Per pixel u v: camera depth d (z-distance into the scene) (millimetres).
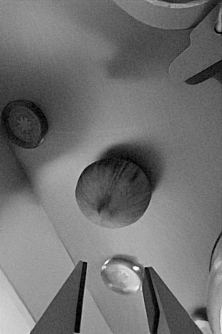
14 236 286
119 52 241
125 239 315
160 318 115
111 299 357
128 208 250
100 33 239
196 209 277
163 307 114
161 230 297
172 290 324
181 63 172
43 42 256
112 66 247
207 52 166
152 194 284
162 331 110
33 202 319
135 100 253
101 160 264
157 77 240
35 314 283
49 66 263
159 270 318
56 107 277
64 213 325
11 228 285
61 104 275
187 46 225
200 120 244
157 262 315
